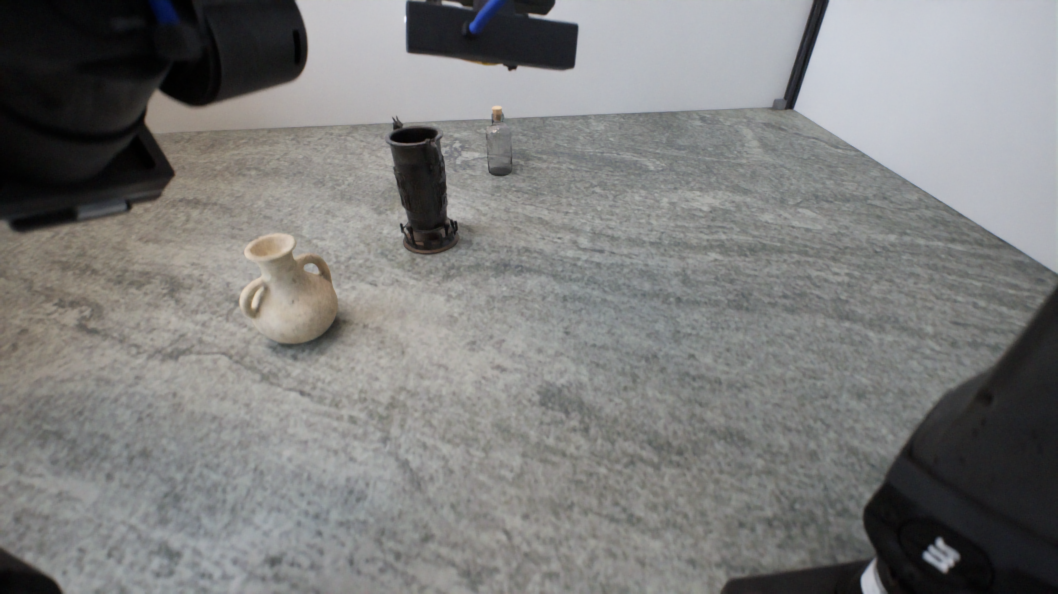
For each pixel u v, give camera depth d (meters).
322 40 0.869
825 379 0.439
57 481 0.367
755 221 0.659
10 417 0.413
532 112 0.987
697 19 0.908
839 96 0.884
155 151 0.278
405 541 0.330
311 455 0.382
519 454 0.381
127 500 0.354
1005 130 0.606
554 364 0.456
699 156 0.831
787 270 0.570
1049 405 0.161
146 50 0.191
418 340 0.483
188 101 0.238
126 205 0.276
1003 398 0.173
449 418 0.409
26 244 0.628
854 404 0.417
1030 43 0.571
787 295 0.534
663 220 0.663
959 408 0.191
